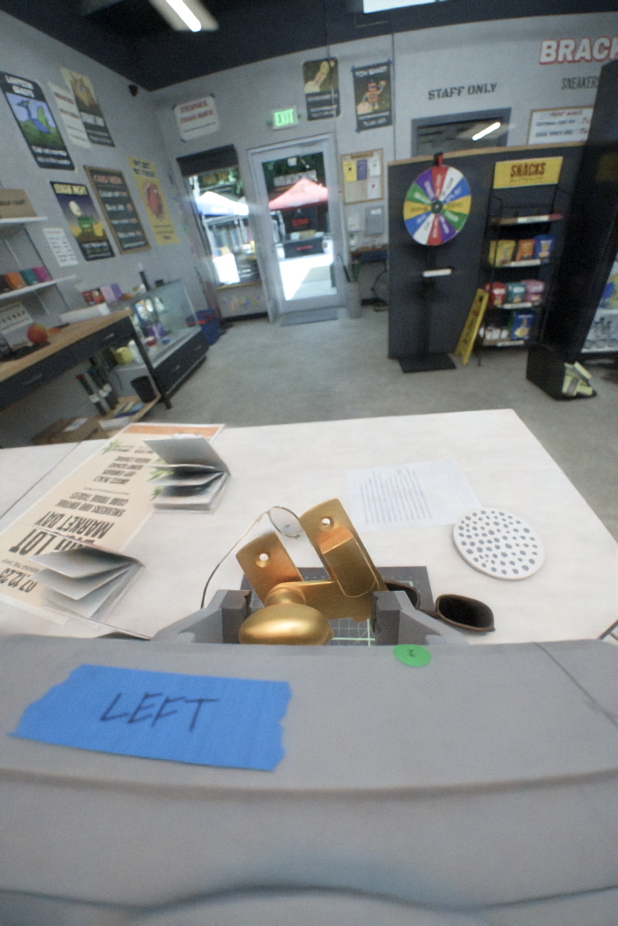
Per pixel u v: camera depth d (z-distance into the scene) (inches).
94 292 96.04
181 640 3.74
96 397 97.68
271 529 16.44
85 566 13.60
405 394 96.30
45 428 85.54
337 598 5.34
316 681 2.81
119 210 115.90
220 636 4.57
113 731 2.22
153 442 18.02
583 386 83.50
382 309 176.37
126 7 114.25
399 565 13.77
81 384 98.36
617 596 11.23
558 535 13.70
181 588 14.35
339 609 5.35
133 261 124.55
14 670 2.73
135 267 125.75
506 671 2.91
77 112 94.74
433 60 121.36
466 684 2.77
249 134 143.86
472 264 97.27
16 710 2.32
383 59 122.76
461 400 89.18
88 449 26.12
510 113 129.93
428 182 78.89
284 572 5.53
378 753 2.14
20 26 72.87
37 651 3.00
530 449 18.46
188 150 149.13
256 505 18.00
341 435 22.38
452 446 19.71
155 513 18.63
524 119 130.95
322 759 2.10
